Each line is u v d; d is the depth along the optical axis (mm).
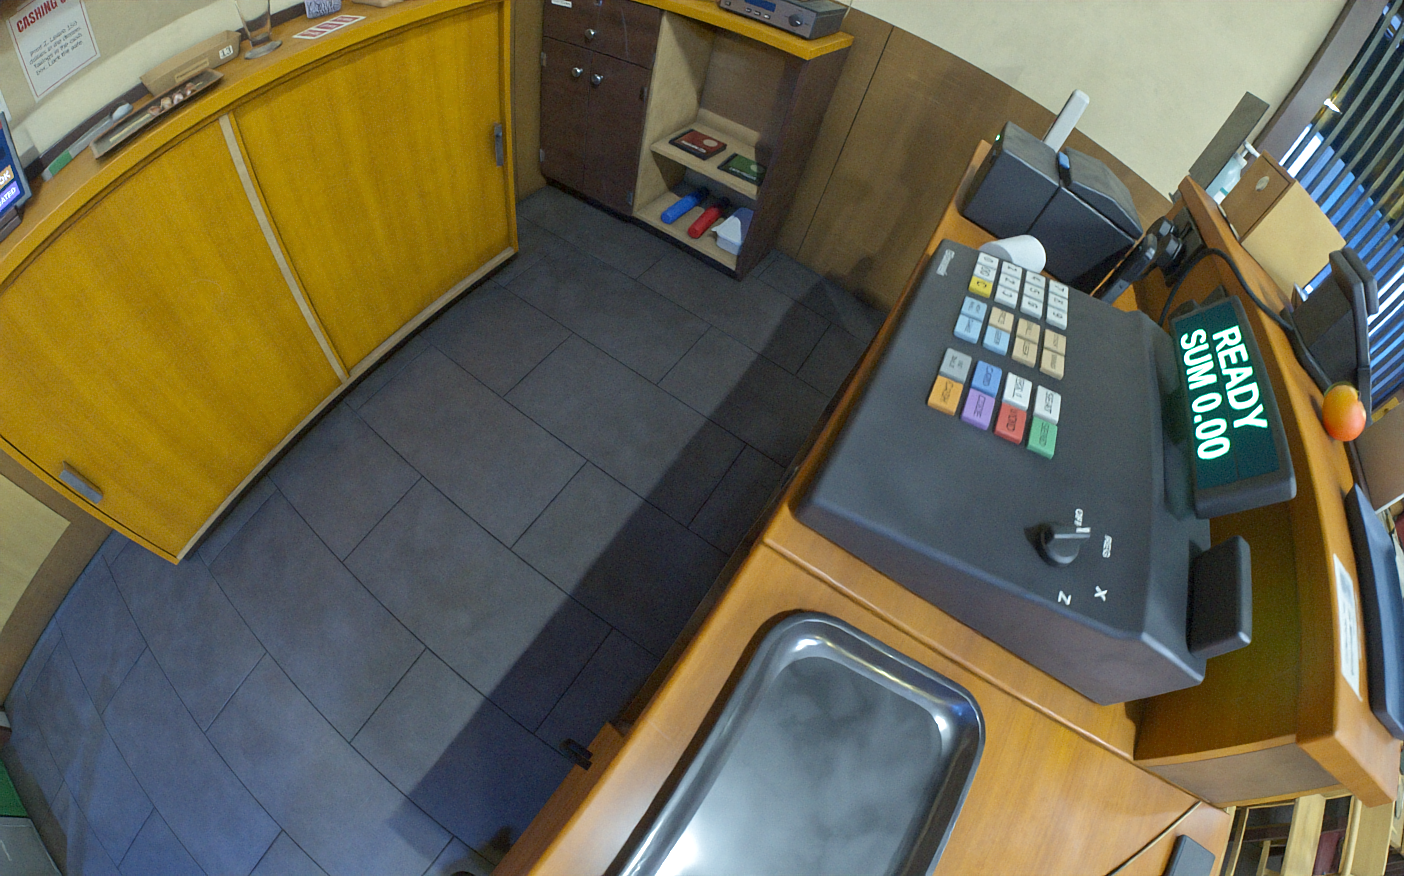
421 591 1046
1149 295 588
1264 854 710
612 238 1753
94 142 362
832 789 226
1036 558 245
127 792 530
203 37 508
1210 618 194
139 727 637
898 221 1543
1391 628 148
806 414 1513
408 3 701
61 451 459
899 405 317
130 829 479
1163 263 536
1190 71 723
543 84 1450
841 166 1513
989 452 292
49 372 399
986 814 226
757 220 1480
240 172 611
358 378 1262
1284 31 472
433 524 1132
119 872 388
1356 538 180
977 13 960
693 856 198
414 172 1009
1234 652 219
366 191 920
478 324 1455
